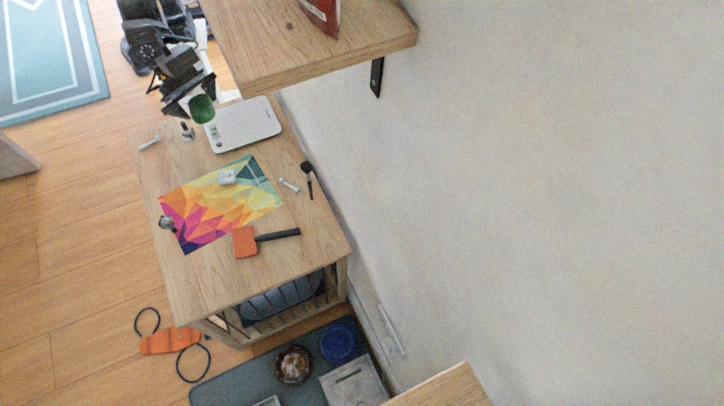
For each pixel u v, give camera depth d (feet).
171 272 3.318
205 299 3.218
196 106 2.887
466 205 1.368
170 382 4.638
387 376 4.498
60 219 5.589
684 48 0.577
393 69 1.493
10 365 4.685
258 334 4.759
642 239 0.765
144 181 3.727
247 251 3.335
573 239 0.942
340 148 2.726
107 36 7.361
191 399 4.548
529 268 1.158
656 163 0.682
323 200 3.675
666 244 0.722
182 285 3.268
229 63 1.123
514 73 0.915
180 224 3.526
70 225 5.549
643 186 0.721
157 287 5.164
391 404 1.482
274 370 4.640
